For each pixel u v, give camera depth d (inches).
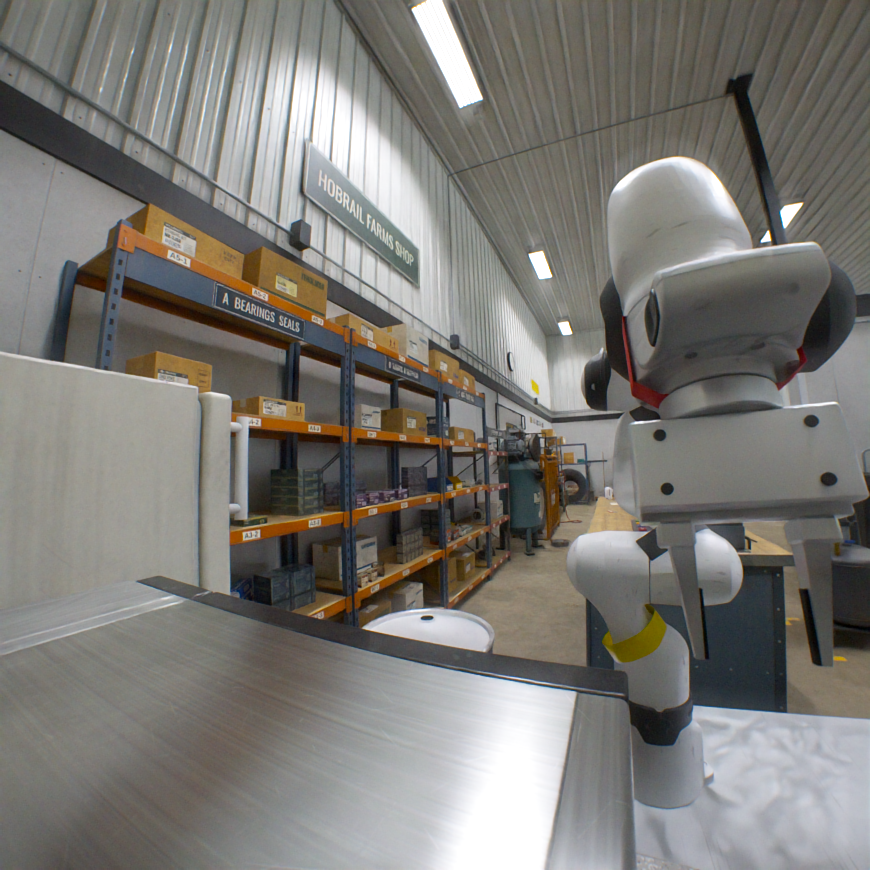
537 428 394.89
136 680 7.37
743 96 141.48
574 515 337.76
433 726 6.31
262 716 6.48
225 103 75.87
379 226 133.93
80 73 49.83
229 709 6.63
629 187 9.22
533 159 196.76
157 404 18.95
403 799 4.71
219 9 73.78
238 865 3.68
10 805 4.10
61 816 4.05
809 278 4.77
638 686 19.28
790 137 169.78
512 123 172.74
